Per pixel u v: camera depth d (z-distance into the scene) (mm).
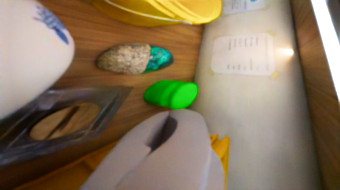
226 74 350
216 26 445
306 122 237
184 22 172
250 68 326
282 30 333
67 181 126
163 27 298
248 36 369
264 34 349
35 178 130
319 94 168
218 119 309
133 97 224
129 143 69
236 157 261
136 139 73
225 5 467
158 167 55
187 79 361
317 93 176
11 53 54
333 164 140
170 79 304
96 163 150
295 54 294
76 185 122
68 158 151
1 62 52
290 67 288
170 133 99
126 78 216
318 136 190
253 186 232
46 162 137
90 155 158
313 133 219
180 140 73
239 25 402
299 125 239
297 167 218
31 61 61
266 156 241
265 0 397
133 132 81
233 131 284
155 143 94
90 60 176
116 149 65
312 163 212
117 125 199
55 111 125
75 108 135
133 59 202
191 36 396
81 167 143
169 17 181
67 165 141
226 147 189
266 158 240
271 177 227
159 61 248
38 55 64
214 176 59
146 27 258
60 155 146
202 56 415
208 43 428
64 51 78
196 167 55
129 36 226
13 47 55
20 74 58
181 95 226
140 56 211
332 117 132
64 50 78
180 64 340
